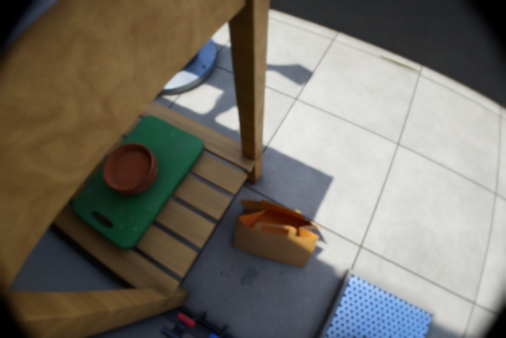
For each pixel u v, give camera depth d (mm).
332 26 1334
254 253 860
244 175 757
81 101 184
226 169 766
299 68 1230
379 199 952
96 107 200
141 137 784
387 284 824
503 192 951
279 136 1069
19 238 180
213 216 706
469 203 936
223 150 793
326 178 989
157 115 852
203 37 284
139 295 497
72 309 281
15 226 172
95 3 154
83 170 218
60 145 184
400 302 758
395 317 740
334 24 1318
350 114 1114
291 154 1034
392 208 935
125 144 704
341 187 973
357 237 894
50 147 176
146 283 634
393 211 931
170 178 725
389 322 739
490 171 993
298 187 974
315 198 955
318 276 842
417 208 933
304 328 776
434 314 737
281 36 1331
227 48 1295
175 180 722
